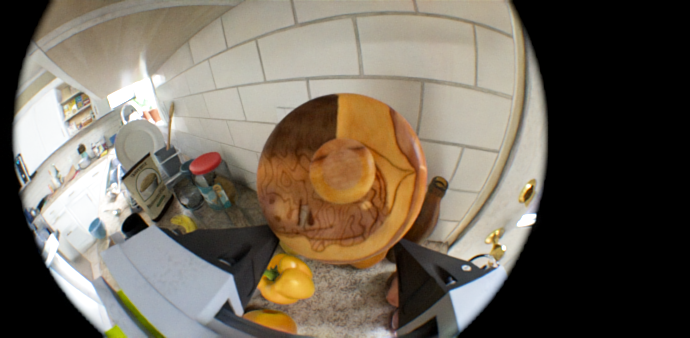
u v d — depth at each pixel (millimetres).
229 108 357
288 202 71
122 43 155
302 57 209
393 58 143
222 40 273
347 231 58
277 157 79
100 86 276
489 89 73
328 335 112
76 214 738
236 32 247
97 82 231
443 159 147
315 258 60
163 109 673
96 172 1107
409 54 129
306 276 179
